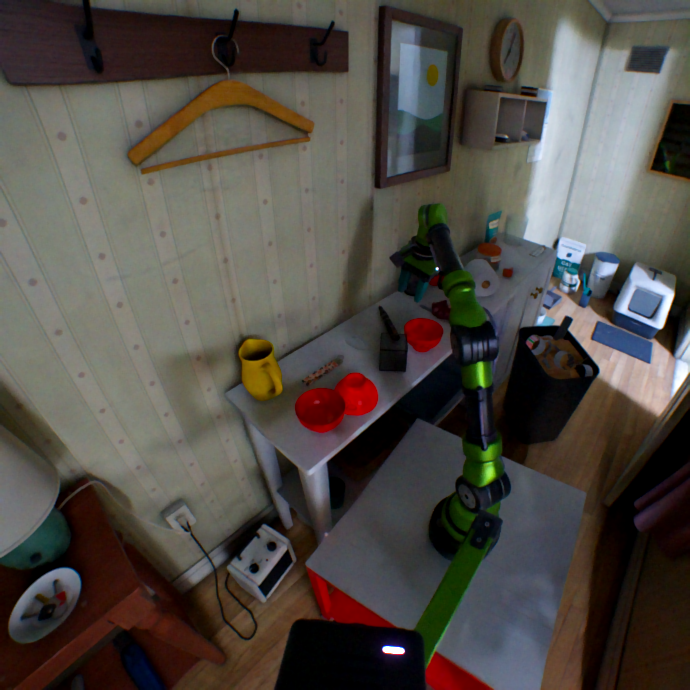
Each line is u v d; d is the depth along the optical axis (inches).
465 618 26.84
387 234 50.59
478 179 64.29
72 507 26.52
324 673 7.30
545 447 70.38
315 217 39.59
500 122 59.38
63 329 24.13
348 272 47.64
